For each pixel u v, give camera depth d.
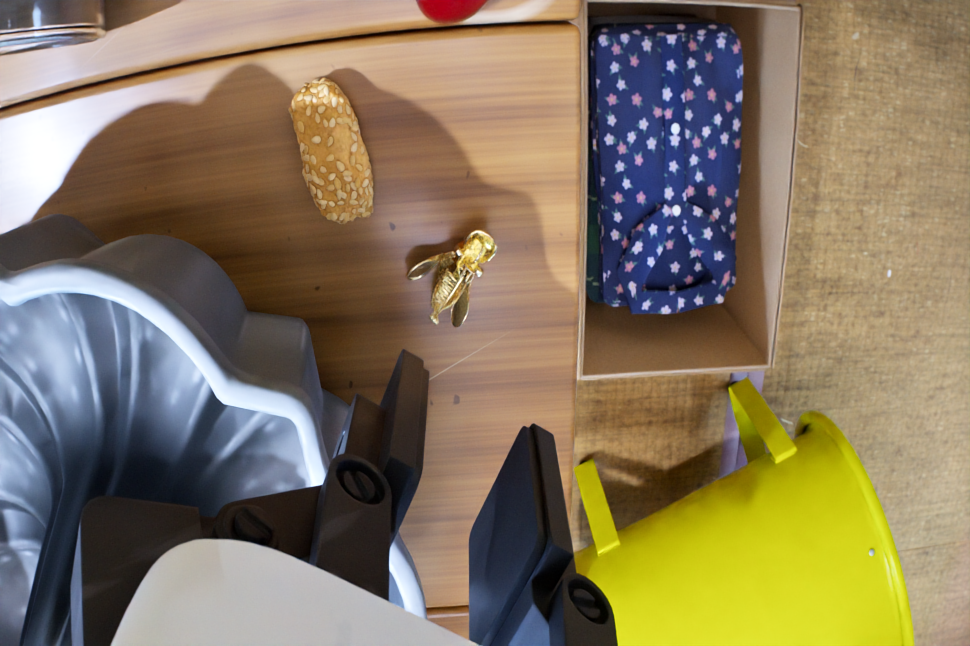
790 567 0.766
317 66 0.235
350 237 0.260
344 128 0.228
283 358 0.204
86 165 0.251
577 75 0.232
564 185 0.248
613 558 0.899
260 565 0.090
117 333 0.274
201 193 0.255
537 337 0.272
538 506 0.143
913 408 1.024
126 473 0.268
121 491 0.262
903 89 0.823
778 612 0.761
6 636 0.330
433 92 0.237
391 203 0.254
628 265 0.776
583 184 0.699
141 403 0.275
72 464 0.277
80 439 0.279
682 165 0.735
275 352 0.207
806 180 0.894
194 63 0.239
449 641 0.096
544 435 0.162
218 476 0.285
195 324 0.173
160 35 0.231
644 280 0.783
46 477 0.287
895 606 0.717
